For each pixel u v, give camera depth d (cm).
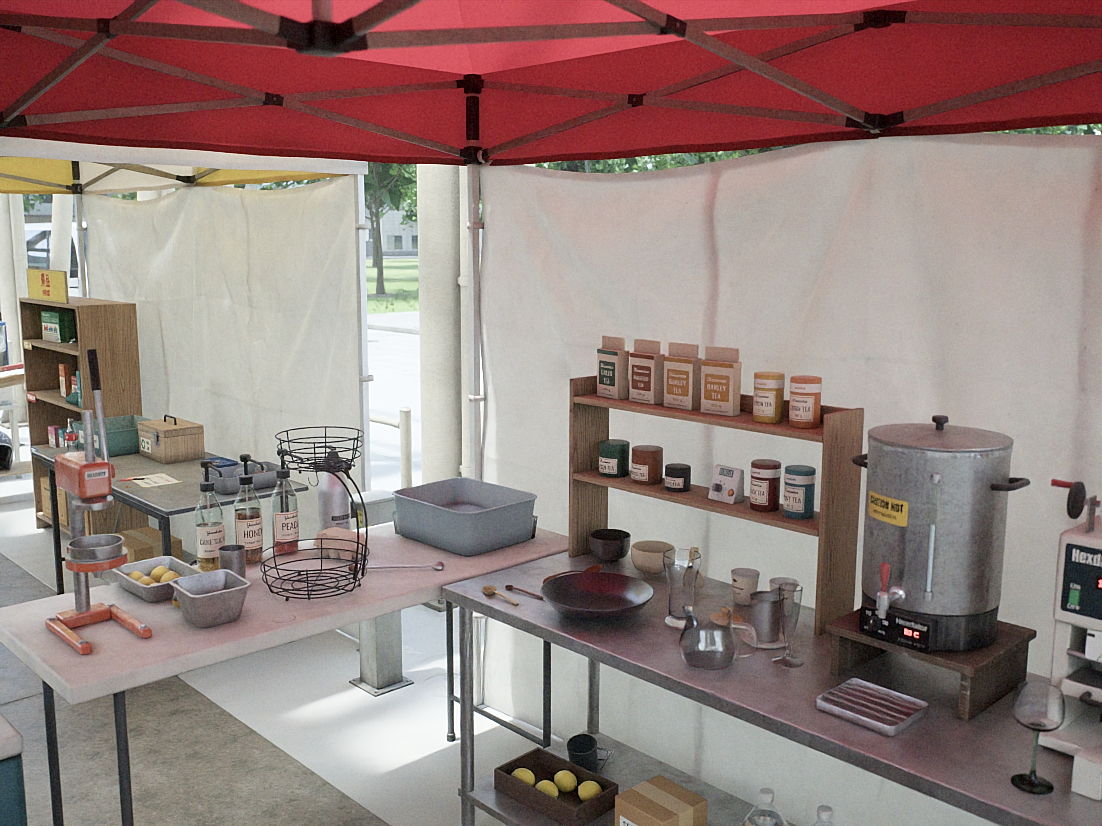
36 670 229.3
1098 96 215.0
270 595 268.7
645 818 247.0
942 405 252.7
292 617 253.3
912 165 249.4
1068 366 228.1
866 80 251.7
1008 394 236.8
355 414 431.2
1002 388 237.5
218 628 246.0
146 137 282.5
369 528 330.8
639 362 281.5
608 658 233.3
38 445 610.4
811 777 286.0
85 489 232.0
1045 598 236.8
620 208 316.3
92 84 271.3
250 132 302.5
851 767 276.7
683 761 321.3
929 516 200.3
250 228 483.6
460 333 482.8
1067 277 224.8
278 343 476.7
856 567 270.8
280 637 246.8
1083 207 220.6
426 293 479.5
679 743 321.9
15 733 223.5
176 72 281.9
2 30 255.4
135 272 582.8
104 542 243.7
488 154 350.6
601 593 266.9
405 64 335.4
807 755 286.5
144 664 225.2
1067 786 176.5
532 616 254.6
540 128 334.9
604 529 303.9
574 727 354.1
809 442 275.3
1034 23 218.9
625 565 294.5
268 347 483.3
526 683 369.9
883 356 258.6
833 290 262.1
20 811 225.1
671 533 314.4
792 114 263.0
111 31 195.3
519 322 354.5
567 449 343.9
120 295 607.0
